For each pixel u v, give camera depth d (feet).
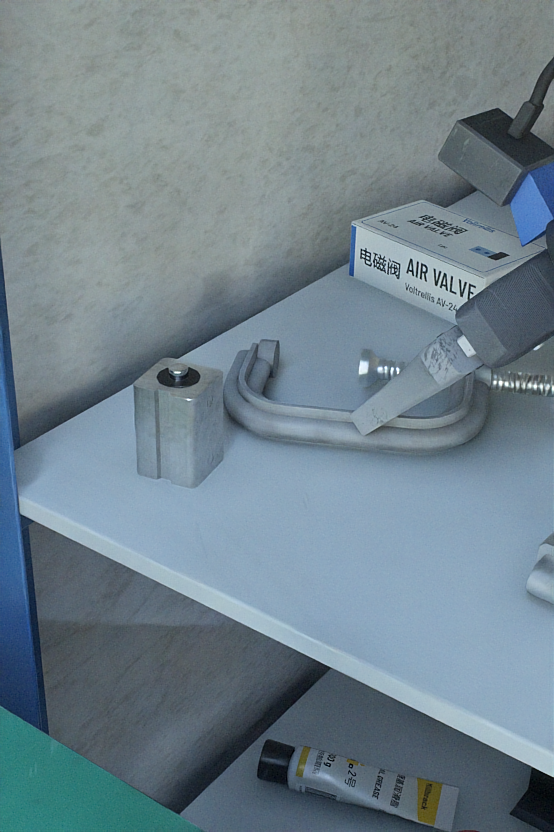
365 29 2.807
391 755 3.248
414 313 2.670
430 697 1.649
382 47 2.889
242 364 2.303
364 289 2.774
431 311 2.664
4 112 2.012
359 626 1.766
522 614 1.796
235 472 2.110
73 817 1.708
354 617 1.783
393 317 2.651
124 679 2.824
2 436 1.974
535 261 1.873
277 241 2.781
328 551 1.920
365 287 2.783
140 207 2.361
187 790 3.234
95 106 2.178
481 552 1.925
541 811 3.042
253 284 2.756
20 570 2.098
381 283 2.757
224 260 2.638
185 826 1.698
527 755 1.585
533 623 1.779
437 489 2.076
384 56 2.909
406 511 2.018
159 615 2.862
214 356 2.479
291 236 2.822
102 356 2.406
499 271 2.544
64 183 2.174
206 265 2.591
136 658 2.838
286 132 2.679
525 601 1.822
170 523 1.977
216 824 3.039
